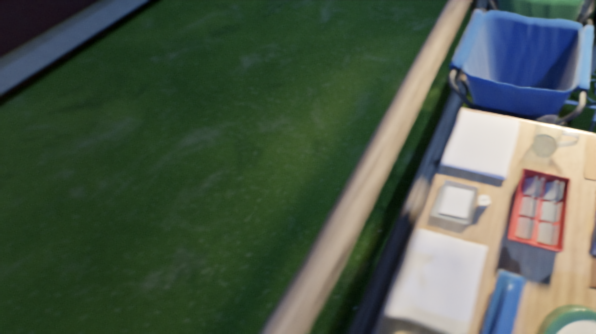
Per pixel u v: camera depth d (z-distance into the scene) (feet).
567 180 1.816
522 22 2.850
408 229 3.024
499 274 1.523
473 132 2.076
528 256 1.674
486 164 1.931
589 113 5.213
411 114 2.364
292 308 1.512
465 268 1.611
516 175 1.961
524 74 3.565
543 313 1.517
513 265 1.649
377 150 2.062
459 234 1.752
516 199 1.705
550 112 2.554
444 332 1.452
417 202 3.167
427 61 2.591
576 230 1.750
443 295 1.548
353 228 1.824
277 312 1.509
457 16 3.060
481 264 1.640
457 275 1.596
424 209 1.843
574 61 2.677
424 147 4.837
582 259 1.659
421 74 2.506
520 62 3.398
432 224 1.789
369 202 1.945
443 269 1.623
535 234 1.730
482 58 3.045
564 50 3.015
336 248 1.715
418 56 2.647
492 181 1.941
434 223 1.792
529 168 1.989
